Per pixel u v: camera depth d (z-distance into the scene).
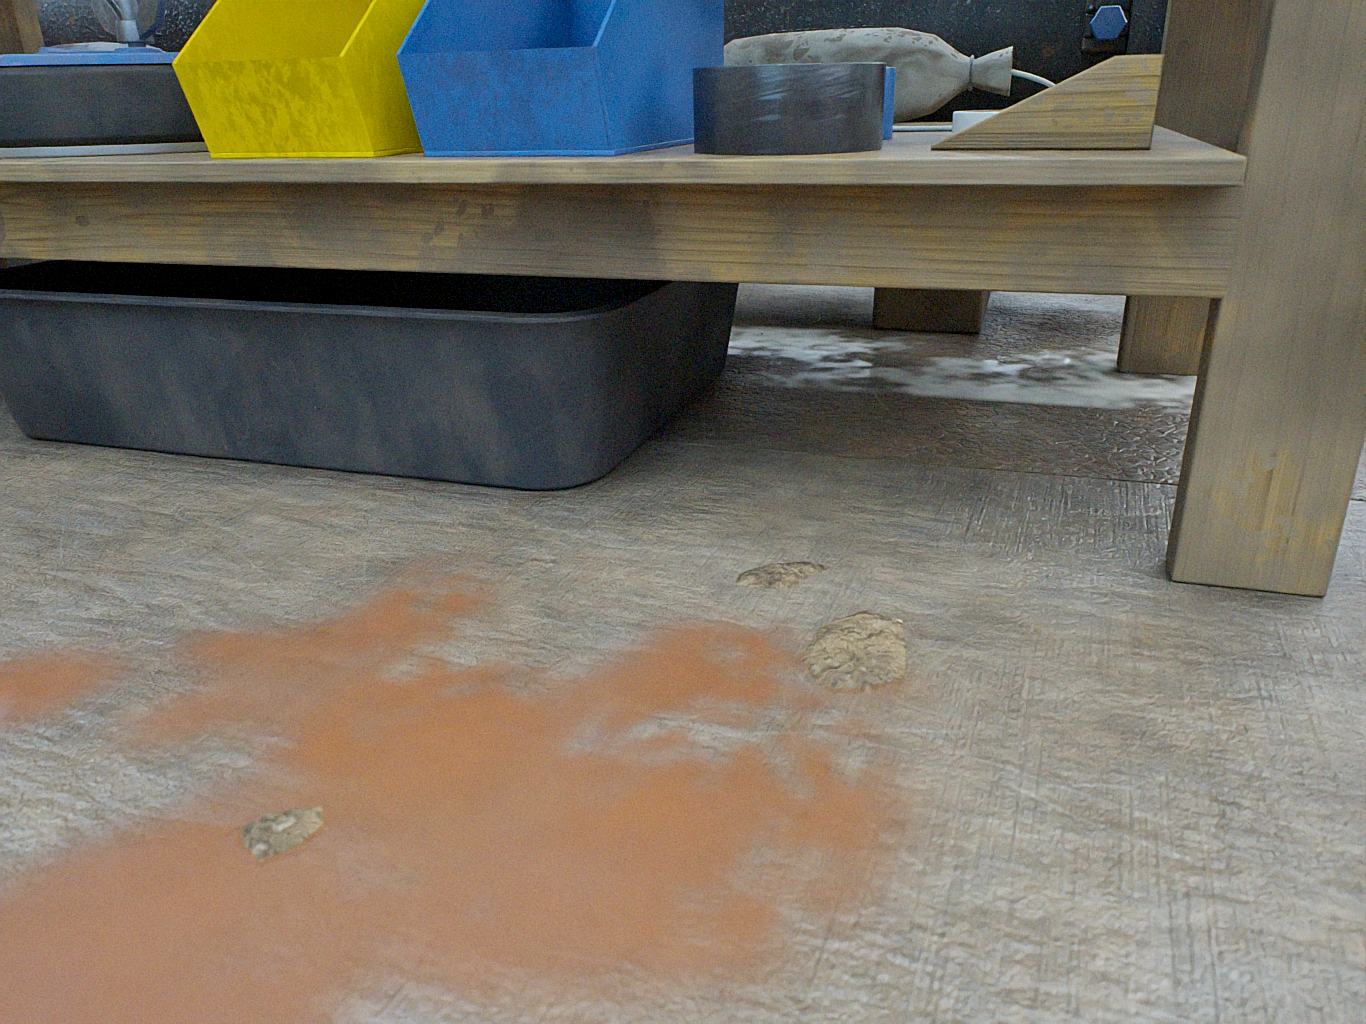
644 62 0.682
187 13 1.495
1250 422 0.597
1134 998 0.353
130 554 0.724
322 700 0.539
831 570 0.674
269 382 0.847
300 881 0.414
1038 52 1.164
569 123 0.645
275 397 0.853
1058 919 0.387
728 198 0.645
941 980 0.362
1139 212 0.575
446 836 0.437
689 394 1.035
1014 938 0.379
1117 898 0.397
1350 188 0.539
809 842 0.428
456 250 0.719
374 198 0.724
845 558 0.691
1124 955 0.371
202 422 0.894
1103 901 0.395
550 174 0.633
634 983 0.364
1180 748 0.485
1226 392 0.595
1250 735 0.493
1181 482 0.645
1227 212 0.561
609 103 0.634
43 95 0.793
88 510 0.805
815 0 1.219
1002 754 0.484
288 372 0.835
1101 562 0.676
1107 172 0.536
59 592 0.669
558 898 0.402
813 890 0.404
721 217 0.651
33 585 0.680
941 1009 0.351
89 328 0.880
